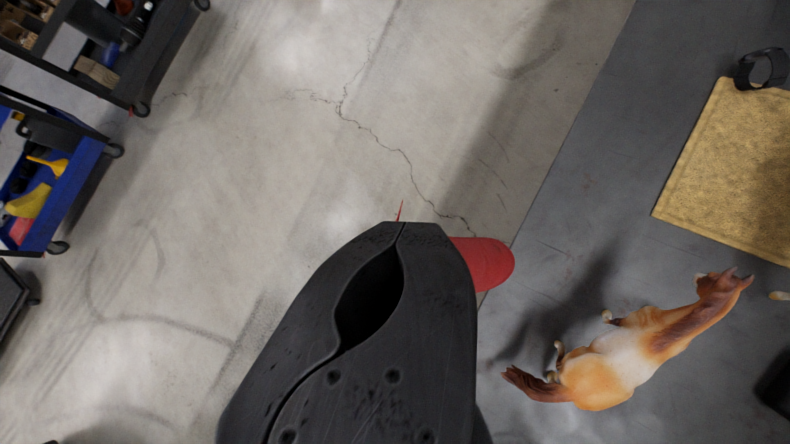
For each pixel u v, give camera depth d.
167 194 1.761
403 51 1.497
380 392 0.076
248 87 1.742
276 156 1.593
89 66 1.798
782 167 0.368
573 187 0.433
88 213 1.922
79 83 1.571
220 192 1.652
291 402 0.077
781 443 0.328
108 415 1.578
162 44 1.799
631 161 0.419
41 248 1.751
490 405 0.411
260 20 1.819
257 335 1.425
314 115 1.574
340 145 1.496
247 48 1.805
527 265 0.430
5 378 1.848
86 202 1.948
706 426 0.347
